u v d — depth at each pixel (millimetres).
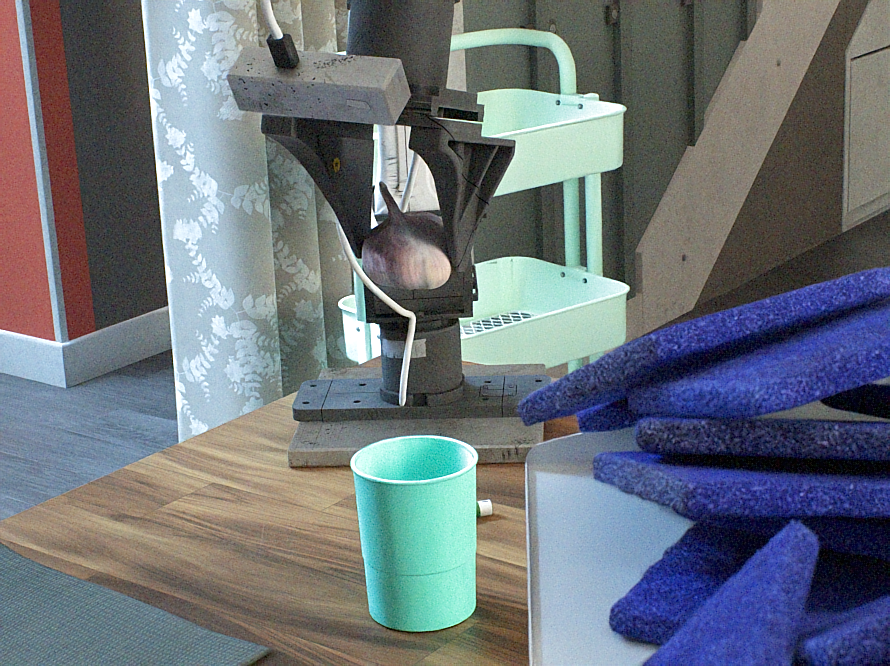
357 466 1043
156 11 2787
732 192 4298
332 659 1008
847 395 513
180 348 2949
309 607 1074
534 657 445
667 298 4114
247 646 1021
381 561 1026
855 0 4711
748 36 4248
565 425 1355
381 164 1257
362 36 943
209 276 2868
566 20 3635
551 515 531
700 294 4250
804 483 425
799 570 356
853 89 4771
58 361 3870
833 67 4662
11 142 3785
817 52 4572
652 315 4069
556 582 487
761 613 333
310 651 1019
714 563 473
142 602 1091
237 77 884
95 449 3503
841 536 453
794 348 468
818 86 4606
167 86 2816
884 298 516
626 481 459
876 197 5000
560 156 2530
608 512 531
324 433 1321
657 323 4093
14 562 1150
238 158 2777
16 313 3935
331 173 982
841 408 517
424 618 1031
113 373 3963
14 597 1103
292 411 1353
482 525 1180
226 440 1358
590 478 558
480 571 1111
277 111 892
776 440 440
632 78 3877
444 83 958
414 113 919
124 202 3952
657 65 3955
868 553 449
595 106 2668
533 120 2790
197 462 1316
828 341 467
